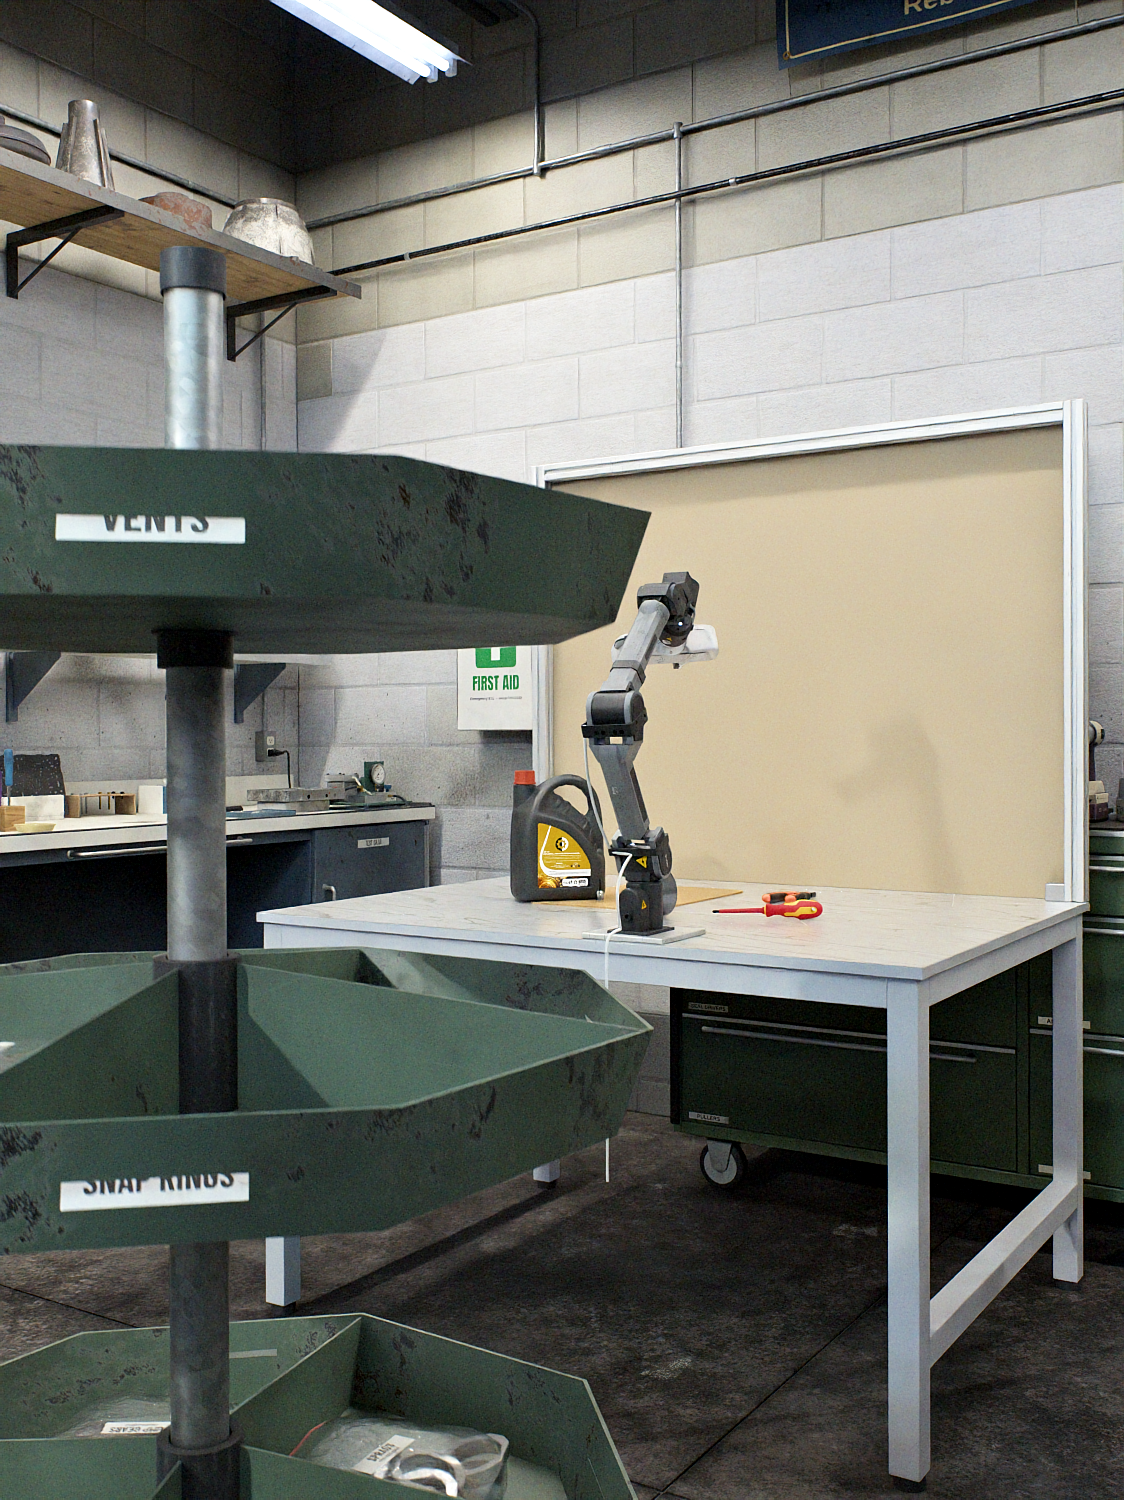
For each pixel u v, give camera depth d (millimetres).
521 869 3085
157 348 4725
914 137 3975
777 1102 3587
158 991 1166
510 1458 1451
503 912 2937
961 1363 2709
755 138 4292
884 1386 2615
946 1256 3265
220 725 1225
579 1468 1368
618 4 4533
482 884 3492
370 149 5071
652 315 4478
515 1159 1041
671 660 2805
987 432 3191
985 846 3204
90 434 4504
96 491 884
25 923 4247
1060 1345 2787
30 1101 994
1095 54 3773
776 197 4254
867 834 3349
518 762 4758
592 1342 2811
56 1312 2969
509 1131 1022
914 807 3289
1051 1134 3234
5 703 4250
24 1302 3022
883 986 2263
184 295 1207
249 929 4553
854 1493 2247
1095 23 3740
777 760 3467
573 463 3719
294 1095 1214
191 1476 1201
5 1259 3272
